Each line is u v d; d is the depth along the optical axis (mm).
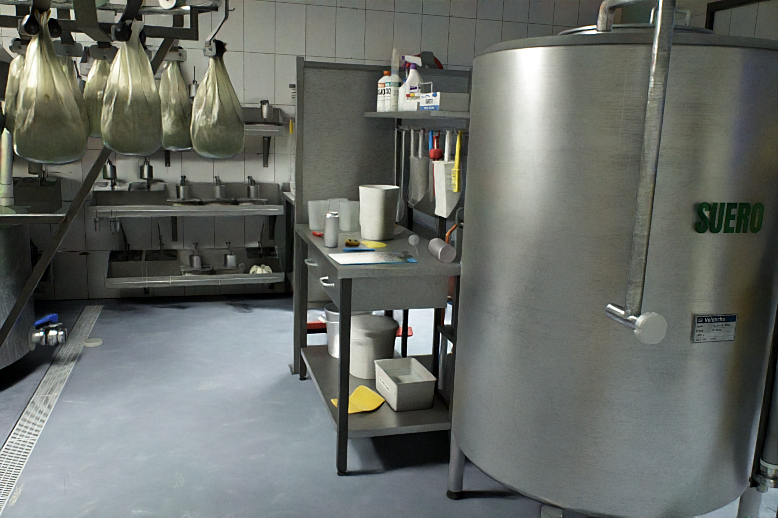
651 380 1822
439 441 3165
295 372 3936
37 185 4865
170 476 2769
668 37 1530
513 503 2663
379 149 3846
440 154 2990
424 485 2772
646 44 1671
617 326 1810
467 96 2666
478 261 2096
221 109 1868
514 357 1981
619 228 1764
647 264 1765
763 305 1888
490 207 2018
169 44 1894
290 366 4047
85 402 3450
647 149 1582
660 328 1600
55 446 2983
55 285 5279
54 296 5294
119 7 2069
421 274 2708
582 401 1876
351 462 2938
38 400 3460
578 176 1786
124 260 5133
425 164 3185
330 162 3785
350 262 2717
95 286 5361
